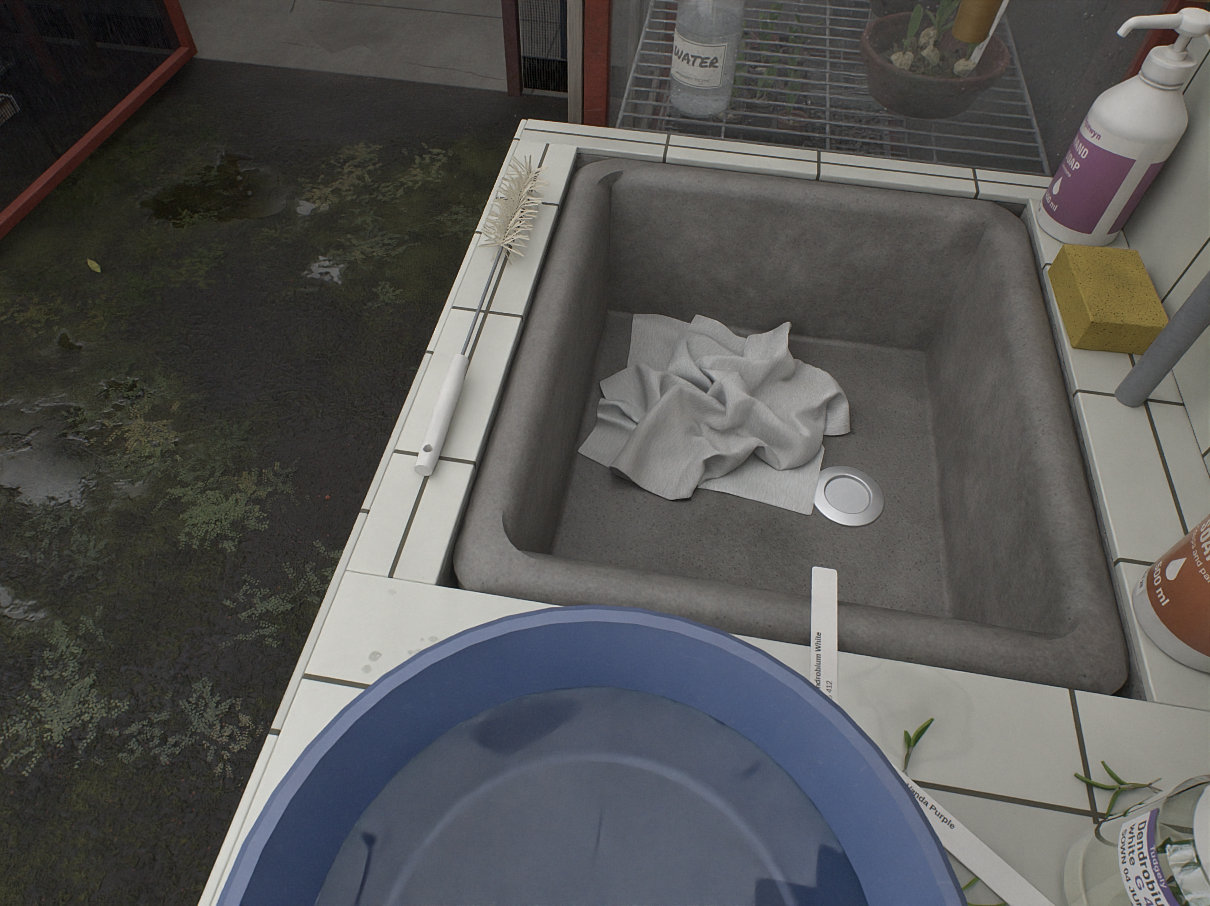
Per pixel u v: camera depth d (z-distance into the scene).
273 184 2.173
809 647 0.500
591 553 0.744
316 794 0.354
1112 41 0.983
